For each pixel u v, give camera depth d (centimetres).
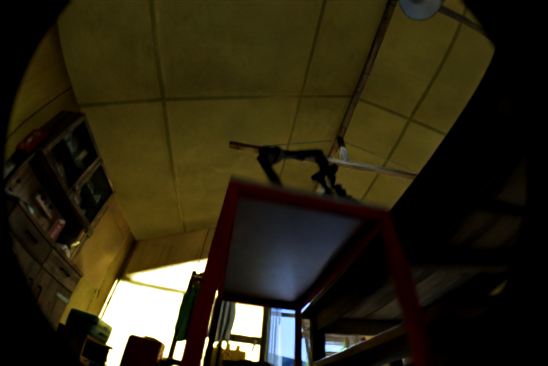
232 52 221.7
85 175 194.5
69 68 180.8
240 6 194.0
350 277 99.6
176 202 341.0
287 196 62.1
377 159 346.3
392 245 56.3
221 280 102.4
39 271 129.2
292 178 396.1
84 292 248.2
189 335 35.1
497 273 84.7
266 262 93.0
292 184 408.6
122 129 239.4
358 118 328.9
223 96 253.7
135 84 212.4
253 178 359.0
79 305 238.4
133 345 240.5
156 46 195.5
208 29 199.7
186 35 197.5
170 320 298.9
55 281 145.4
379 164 348.7
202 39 204.3
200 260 370.8
